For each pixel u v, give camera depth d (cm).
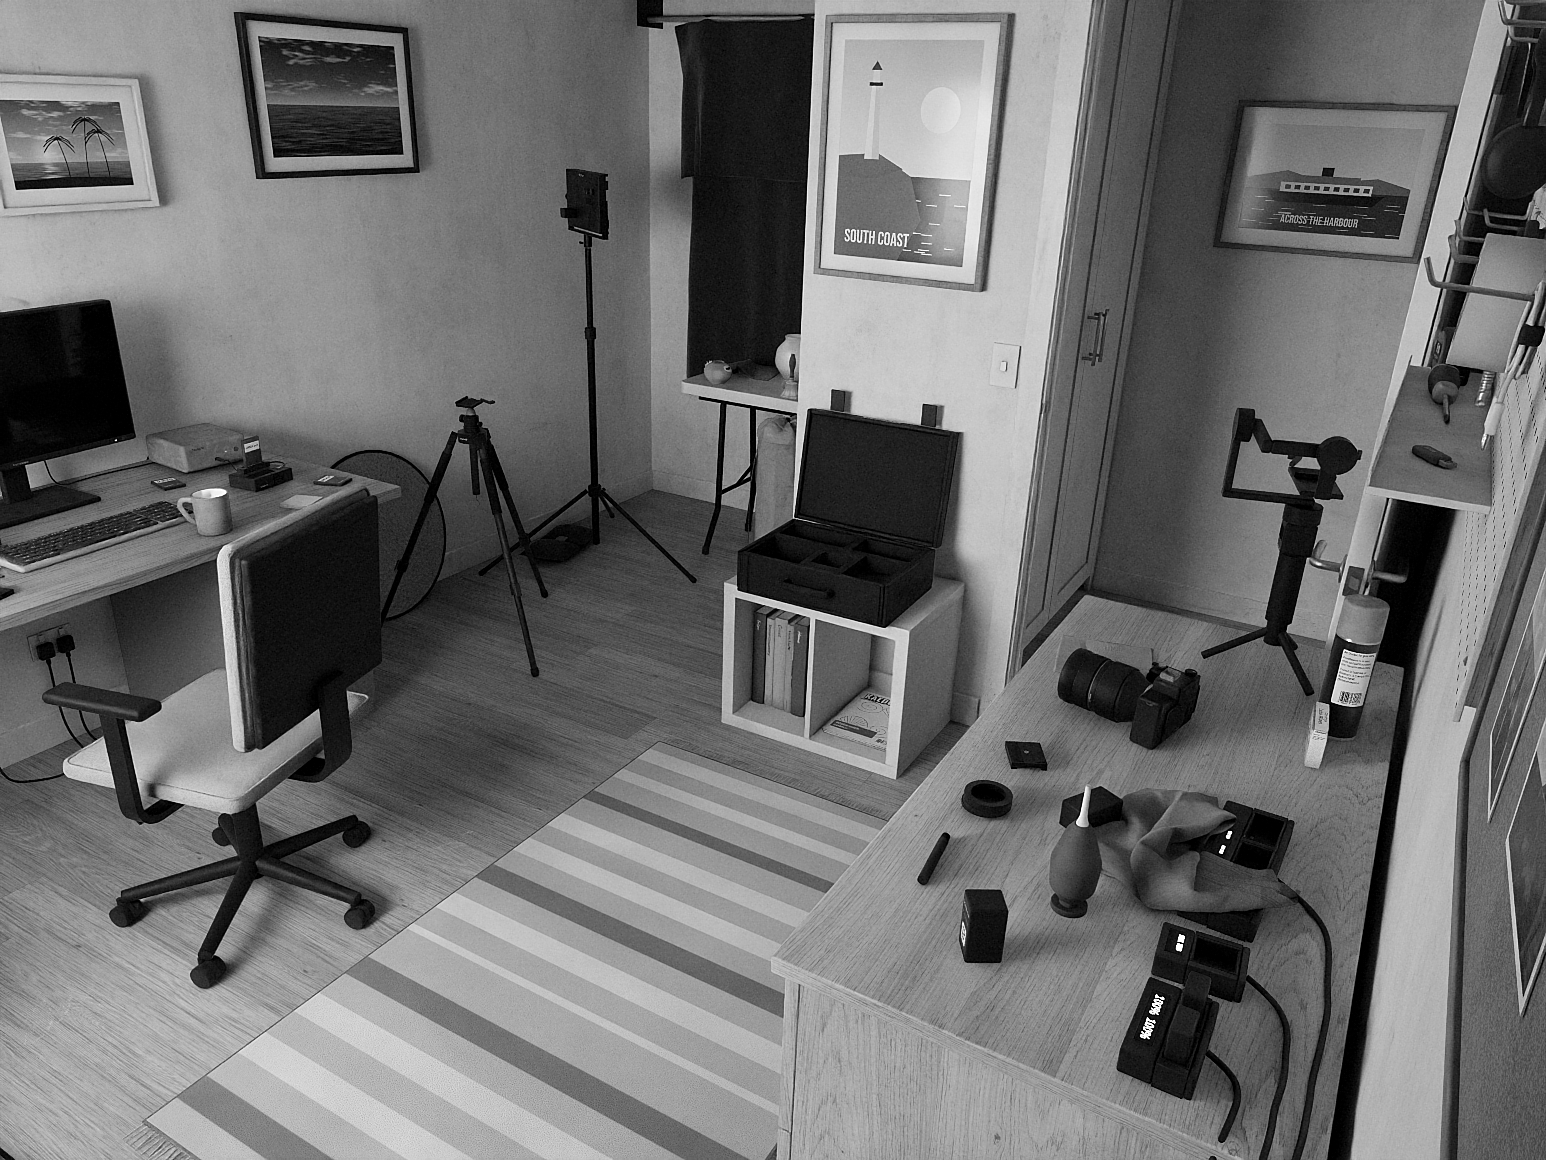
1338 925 130.9
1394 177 355.8
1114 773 159.6
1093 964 123.6
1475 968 54.8
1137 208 383.8
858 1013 120.9
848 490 334.4
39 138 281.2
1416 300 178.8
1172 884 129.0
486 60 402.2
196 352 332.4
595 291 481.9
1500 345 97.7
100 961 242.9
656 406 534.3
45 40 279.9
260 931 253.1
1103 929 129.0
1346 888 137.3
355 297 376.5
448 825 291.9
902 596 307.0
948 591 326.1
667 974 243.8
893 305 317.9
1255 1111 106.0
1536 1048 39.1
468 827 291.4
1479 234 243.1
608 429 511.2
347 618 235.4
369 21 357.6
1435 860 96.1
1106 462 425.4
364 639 243.4
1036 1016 116.2
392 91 367.8
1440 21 339.7
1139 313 410.3
